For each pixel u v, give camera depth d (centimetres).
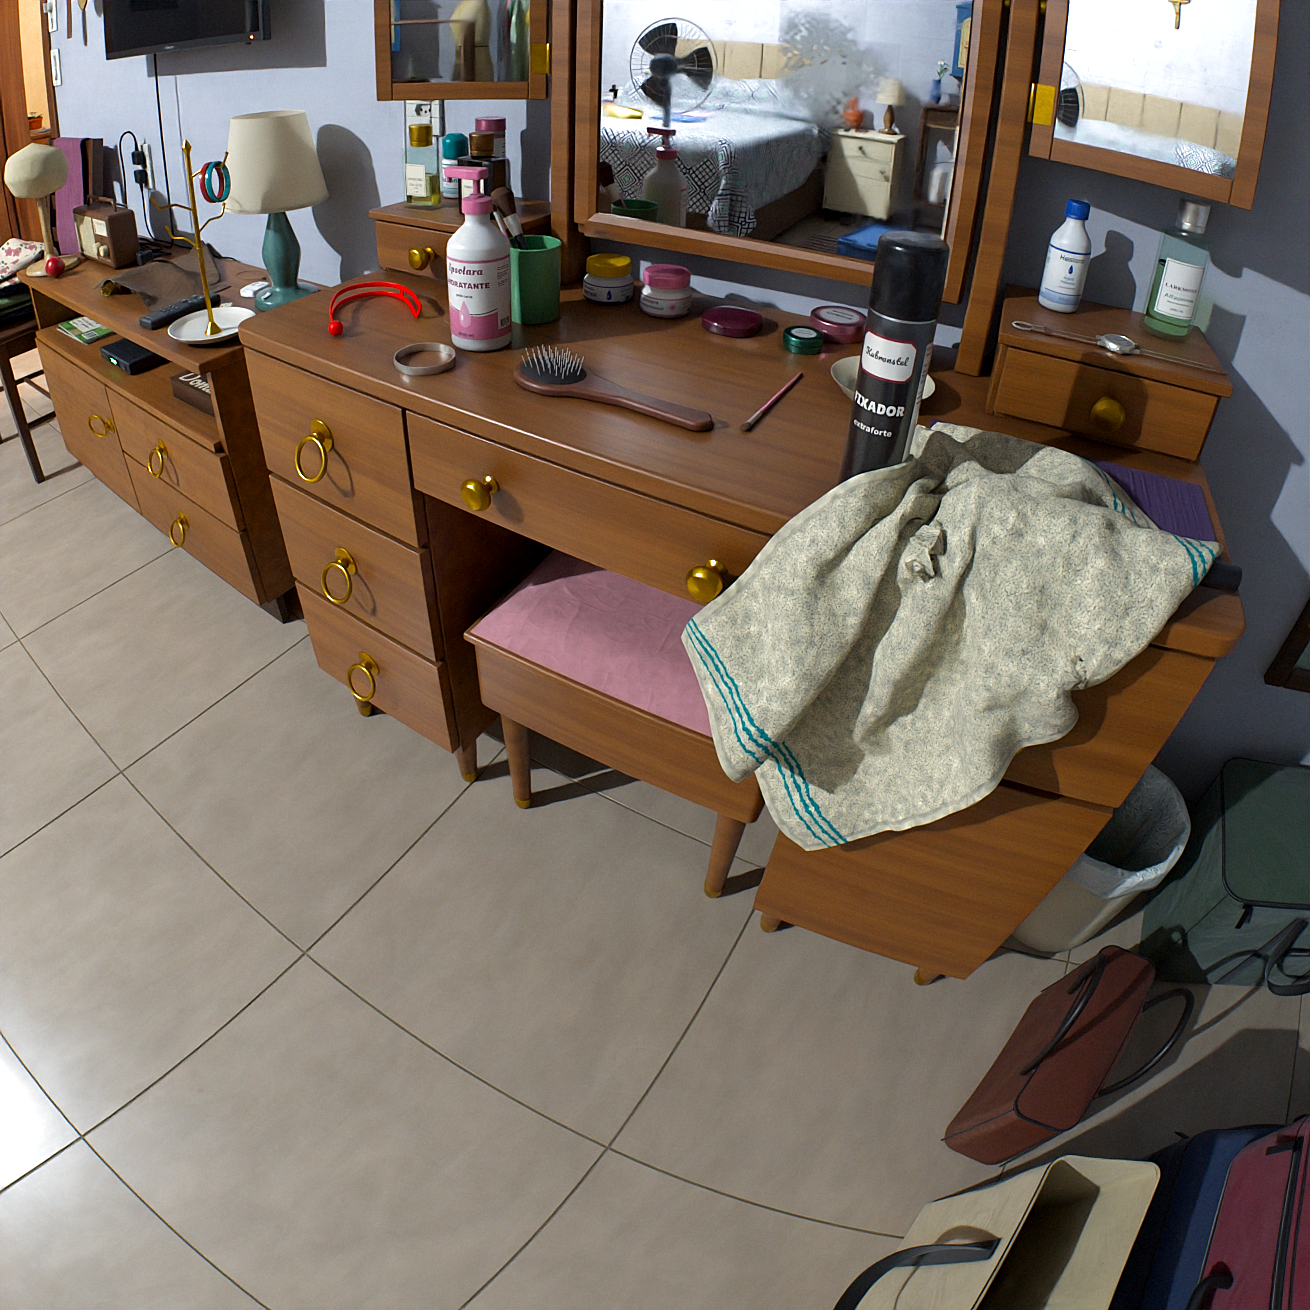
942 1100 56.4
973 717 47.6
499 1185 49.1
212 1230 32.5
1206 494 55.9
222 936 77.1
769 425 68.7
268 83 138.0
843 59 76.1
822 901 70.5
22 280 153.3
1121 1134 41.3
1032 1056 50.6
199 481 126.1
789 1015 72.5
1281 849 56.3
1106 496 51.5
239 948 76.0
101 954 68.2
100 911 74.9
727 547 60.2
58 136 202.4
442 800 105.4
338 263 143.5
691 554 62.5
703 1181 50.1
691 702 76.1
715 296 101.7
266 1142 48.8
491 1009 73.5
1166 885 72.8
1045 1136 38.7
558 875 94.1
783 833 69.3
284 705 120.1
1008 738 47.2
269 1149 47.9
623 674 79.8
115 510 168.5
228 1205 37.4
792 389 75.8
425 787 107.5
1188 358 61.5
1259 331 67.2
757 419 69.2
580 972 79.6
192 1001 66.1
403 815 102.0
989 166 79.2
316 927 81.8
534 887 92.0
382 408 77.7
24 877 75.3
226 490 120.5
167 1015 62.8
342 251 141.6
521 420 68.6
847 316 89.3
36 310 160.2
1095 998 52.3
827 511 53.8
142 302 135.2
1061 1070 44.7
